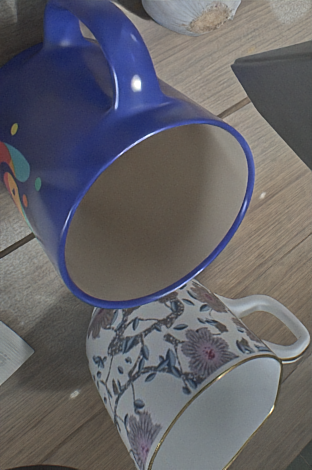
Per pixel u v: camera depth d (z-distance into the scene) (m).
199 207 0.230
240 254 0.398
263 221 0.402
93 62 0.217
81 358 0.329
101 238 0.225
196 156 0.239
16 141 0.196
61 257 0.164
